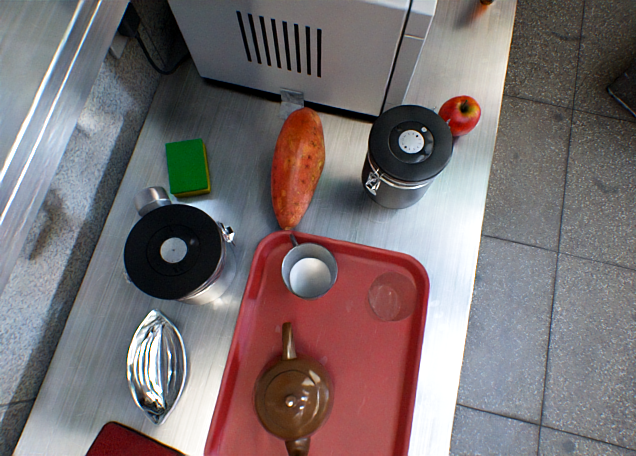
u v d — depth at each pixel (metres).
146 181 0.758
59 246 0.662
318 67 0.686
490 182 1.732
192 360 0.682
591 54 1.892
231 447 0.648
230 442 0.649
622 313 1.605
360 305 0.704
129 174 0.761
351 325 0.696
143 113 0.812
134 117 0.785
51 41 0.227
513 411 1.511
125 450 0.633
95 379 0.673
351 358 0.683
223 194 0.754
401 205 0.732
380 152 0.630
